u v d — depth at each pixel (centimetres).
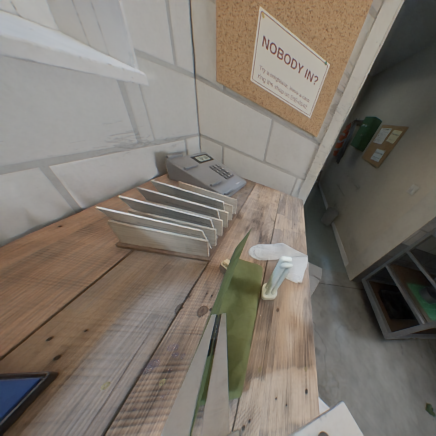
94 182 30.4
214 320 12.6
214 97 52.8
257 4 39.5
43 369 15.8
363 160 219.1
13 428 13.3
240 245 22.5
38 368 15.7
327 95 53.6
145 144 39.0
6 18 20.4
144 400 17.0
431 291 108.6
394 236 130.4
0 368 14.9
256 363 23.5
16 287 18.9
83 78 24.7
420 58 165.0
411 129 147.9
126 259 26.2
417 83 158.3
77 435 14.2
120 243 26.8
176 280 27.1
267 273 36.5
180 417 6.3
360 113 278.5
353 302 148.7
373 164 190.5
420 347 143.3
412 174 131.8
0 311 17.2
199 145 62.7
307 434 5.5
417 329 96.6
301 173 75.1
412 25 147.3
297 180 77.7
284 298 33.6
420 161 127.9
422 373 123.8
